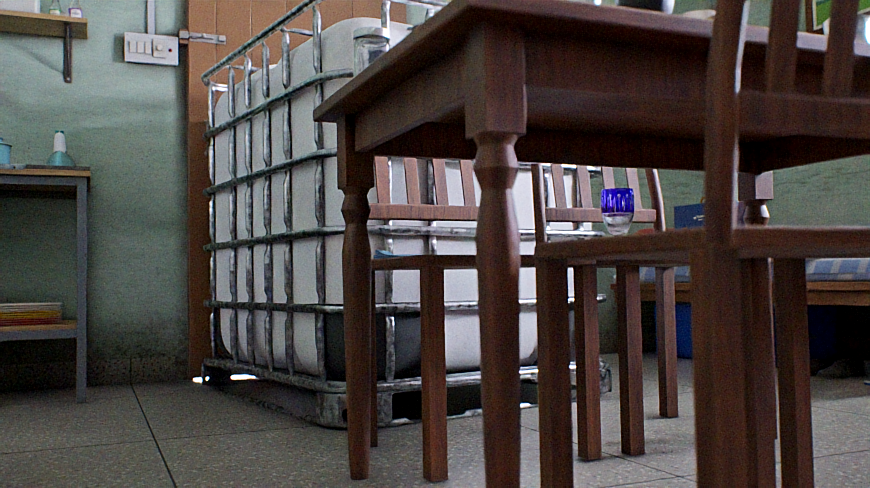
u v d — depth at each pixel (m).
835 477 1.538
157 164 3.312
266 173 2.502
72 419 2.381
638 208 2.260
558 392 1.170
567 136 1.822
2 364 3.056
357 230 1.602
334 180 2.205
